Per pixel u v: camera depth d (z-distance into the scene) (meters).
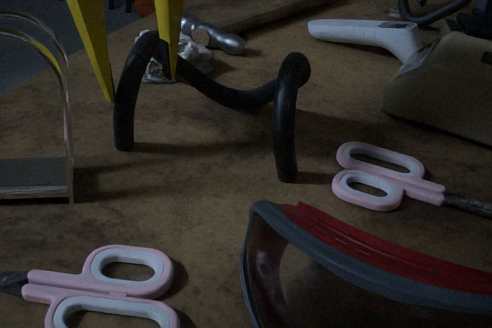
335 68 0.641
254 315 0.302
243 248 0.322
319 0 0.819
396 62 0.676
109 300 0.312
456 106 0.505
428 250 0.383
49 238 0.362
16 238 0.359
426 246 0.387
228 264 0.357
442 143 0.514
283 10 0.753
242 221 0.395
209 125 0.506
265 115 0.530
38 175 0.397
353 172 0.445
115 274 0.341
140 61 0.422
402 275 0.252
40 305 0.313
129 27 0.704
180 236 0.376
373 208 0.415
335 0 0.863
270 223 0.291
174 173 0.438
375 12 0.848
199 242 0.373
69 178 0.384
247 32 0.718
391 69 0.655
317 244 0.268
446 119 0.515
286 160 0.418
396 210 0.420
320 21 0.711
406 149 0.499
